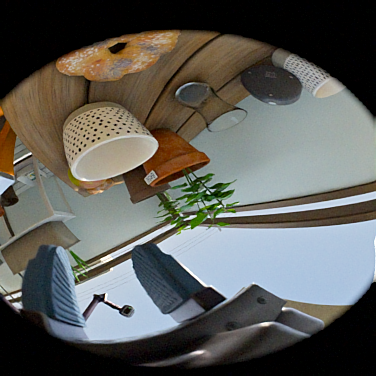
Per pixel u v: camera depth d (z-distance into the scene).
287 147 0.194
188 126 0.237
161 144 0.192
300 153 0.178
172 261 0.053
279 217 0.306
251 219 0.394
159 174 0.194
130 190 0.370
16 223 0.303
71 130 0.068
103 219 0.572
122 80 0.056
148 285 0.052
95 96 0.064
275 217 0.320
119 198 0.635
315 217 0.200
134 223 0.640
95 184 0.180
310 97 0.065
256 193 0.331
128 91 0.078
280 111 0.145
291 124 0.150
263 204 0.321
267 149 0.234
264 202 0.325
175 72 0.066
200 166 0.277
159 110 0.143
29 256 0.190
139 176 0.359
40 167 0.323
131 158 0.155
